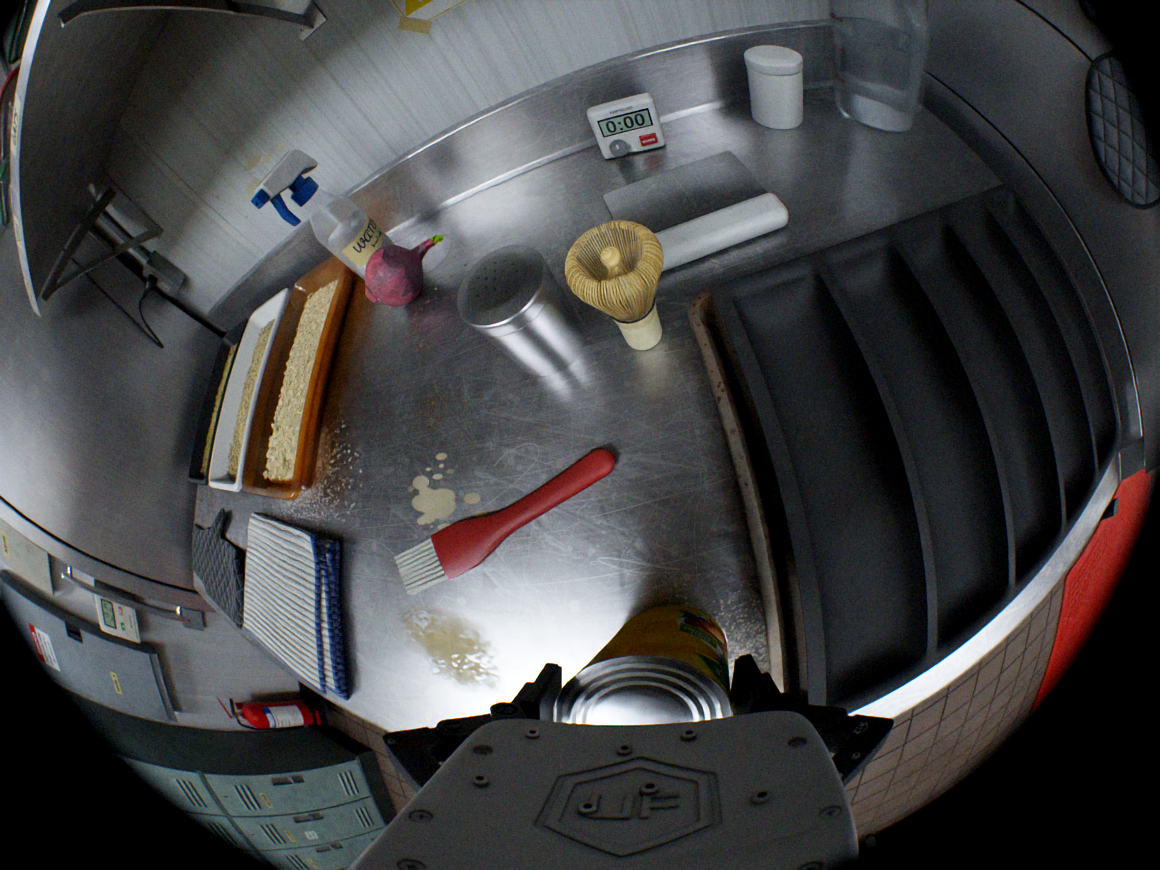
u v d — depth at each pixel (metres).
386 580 0.251
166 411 0.496
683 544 0.196
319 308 0.503
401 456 0.316
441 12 0.311
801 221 0.276
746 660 0.091
